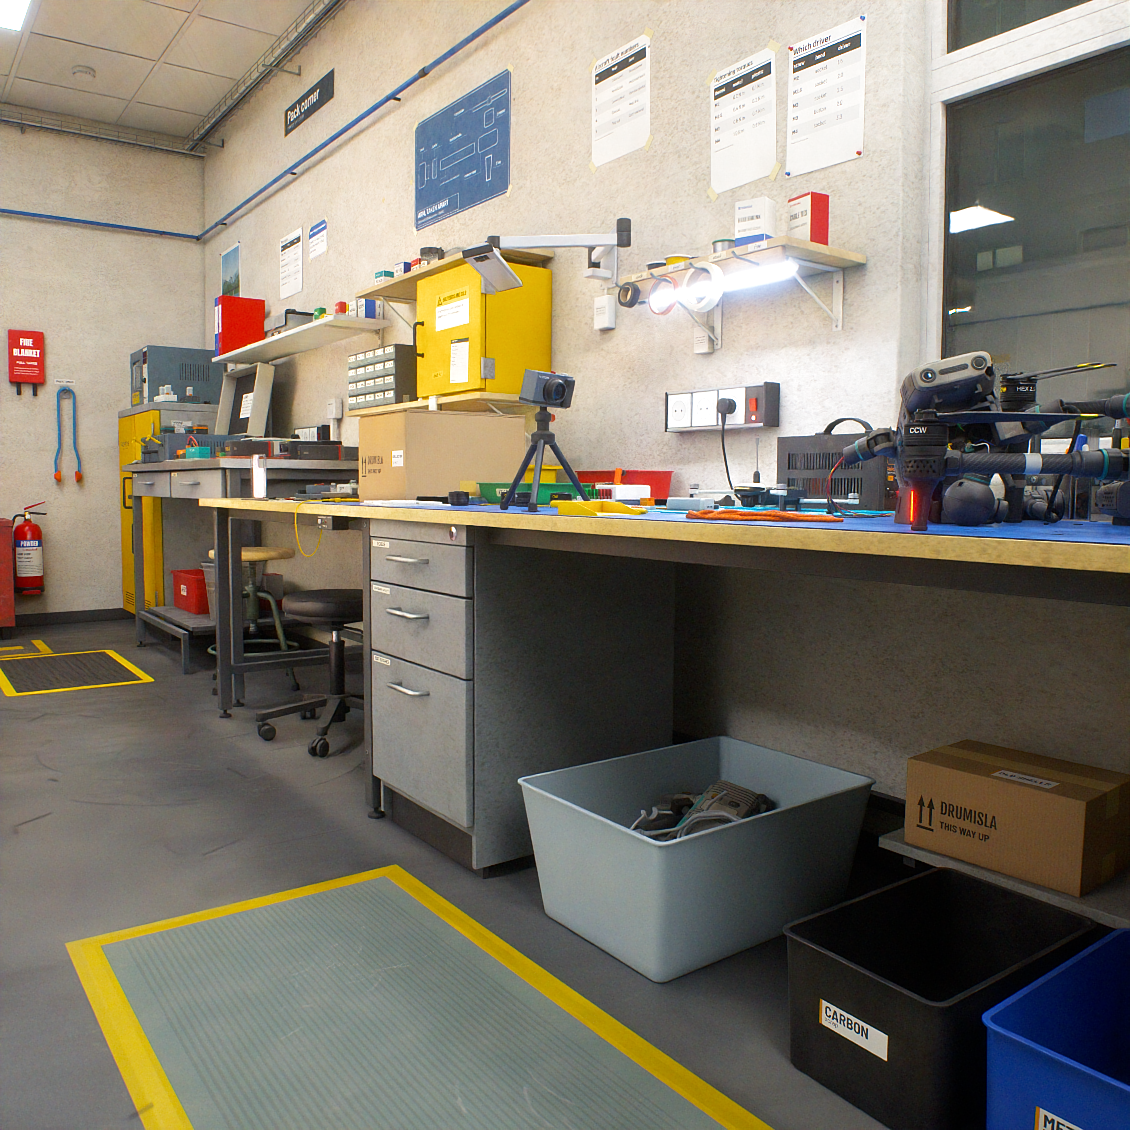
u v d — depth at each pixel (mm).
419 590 2038
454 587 1911
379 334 3822
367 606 2271
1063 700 1691
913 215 1944
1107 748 1630
